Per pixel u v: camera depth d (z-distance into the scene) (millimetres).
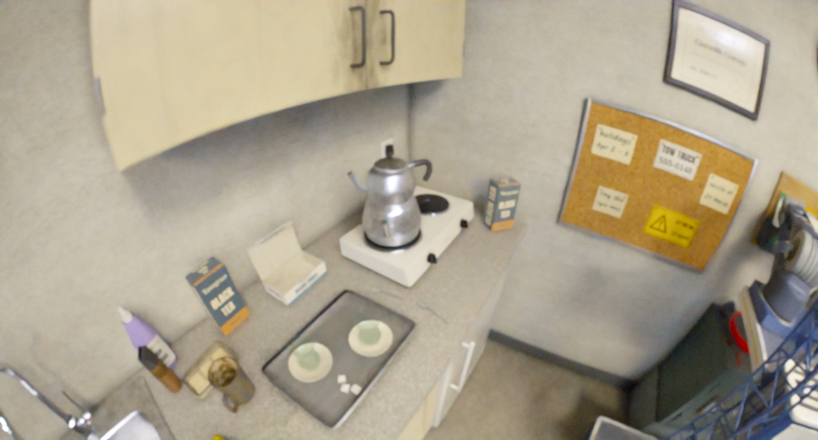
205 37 265
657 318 1027
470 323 719
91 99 273
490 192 1032
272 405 492
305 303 754
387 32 566
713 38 478
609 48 722
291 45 390
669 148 740
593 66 784
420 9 626
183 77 264
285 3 343
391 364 613
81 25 182
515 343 1581
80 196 304
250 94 365
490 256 953
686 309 921
